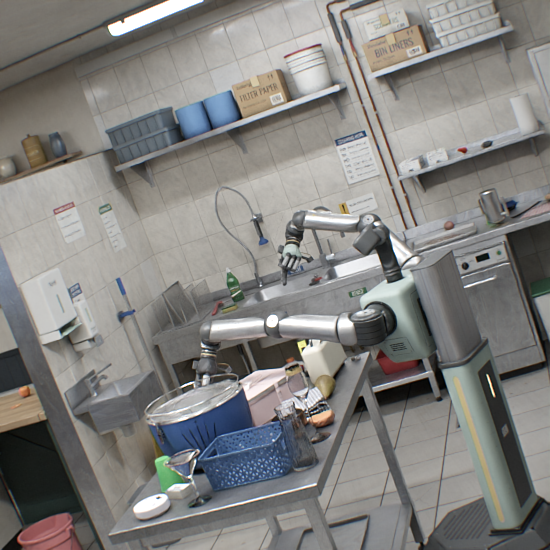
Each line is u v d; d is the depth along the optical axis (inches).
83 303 211.39
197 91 258.22
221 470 123.39
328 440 128.38
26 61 232.94
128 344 239.20
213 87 257.14
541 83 223.29
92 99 264.42
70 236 227.24
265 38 251.53
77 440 203.25
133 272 254.73
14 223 204.89
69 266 222.61
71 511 238.44
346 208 257.14
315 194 258.22
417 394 249.74
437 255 139.00
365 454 222.18
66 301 206.16
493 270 227.99
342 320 135.66
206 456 126.46
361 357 161.74
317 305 238.39
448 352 136.78
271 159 258.45
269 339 244.83
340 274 254.15
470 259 228.49
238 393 134.35
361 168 254.00
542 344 240.17
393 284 139.82
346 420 136.22
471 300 230.62
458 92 244.98
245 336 144.19
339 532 163.28
